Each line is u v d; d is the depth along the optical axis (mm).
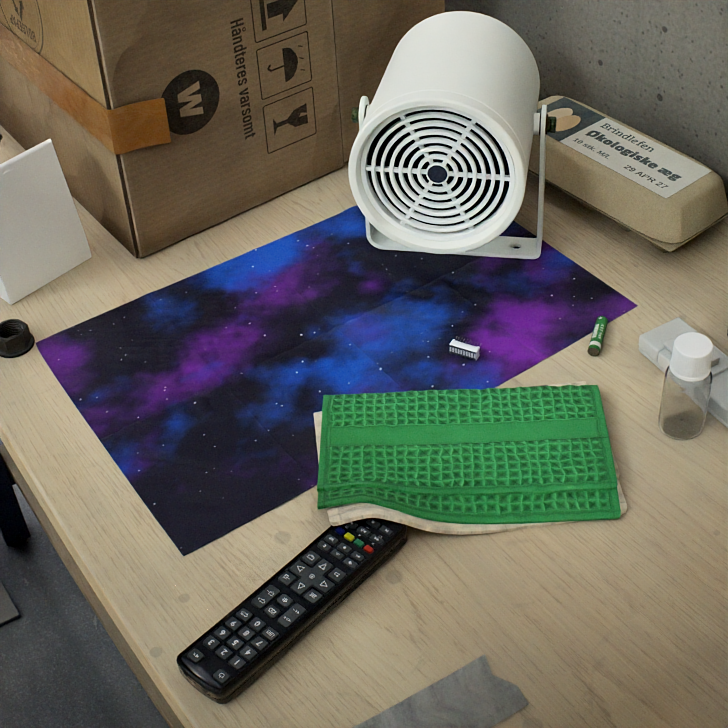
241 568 812
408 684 718
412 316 1045
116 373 1000
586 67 1278
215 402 963
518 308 1045
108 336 1044
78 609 1777
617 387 948
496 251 1111
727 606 747
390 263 1115
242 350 1018
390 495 838
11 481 1830
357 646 748
